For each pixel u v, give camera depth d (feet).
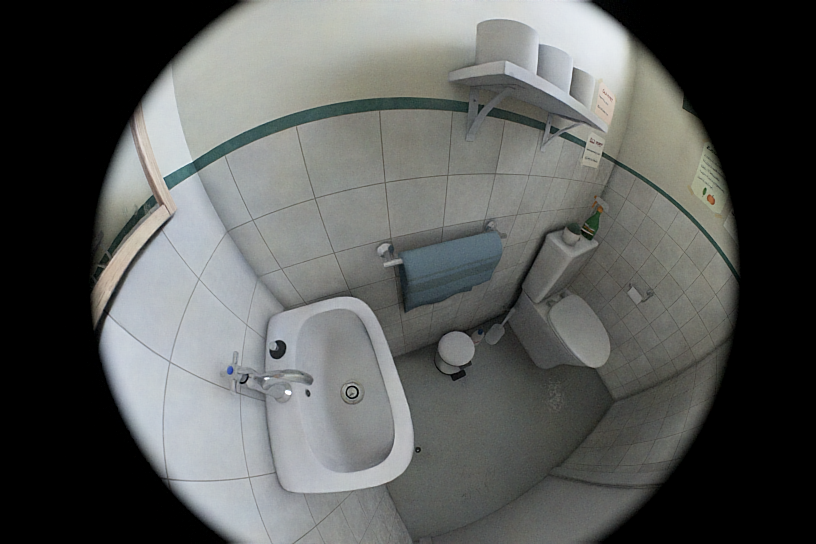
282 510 0.328
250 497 0.245
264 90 0.477
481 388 3.218
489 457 2.248
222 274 0.817
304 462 0.616
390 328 2.705
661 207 1.203
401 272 1.736
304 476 0.553
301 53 0.410
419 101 0.846
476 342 3.721
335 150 0.918
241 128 0.559
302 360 1.169
